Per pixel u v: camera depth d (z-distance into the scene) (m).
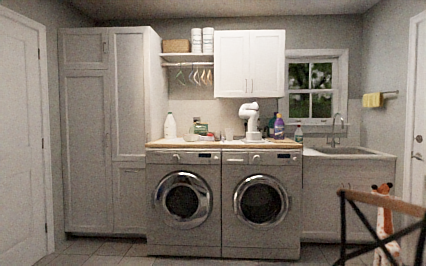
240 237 2.075
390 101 2.229
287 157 2.009
